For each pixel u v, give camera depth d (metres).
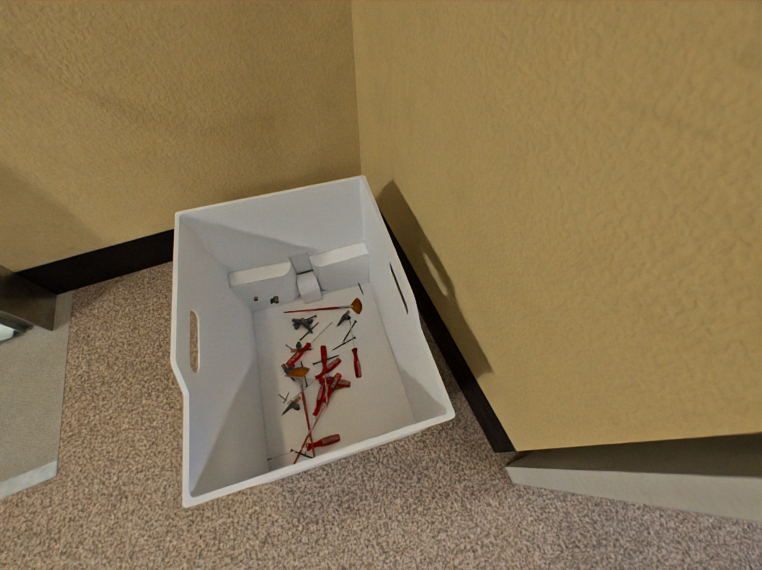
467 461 0.585
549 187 0.264
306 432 0.605
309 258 0.691
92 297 0.752
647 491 0.277
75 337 0.700
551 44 0.220
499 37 0.260
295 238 0.610
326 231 0.619
